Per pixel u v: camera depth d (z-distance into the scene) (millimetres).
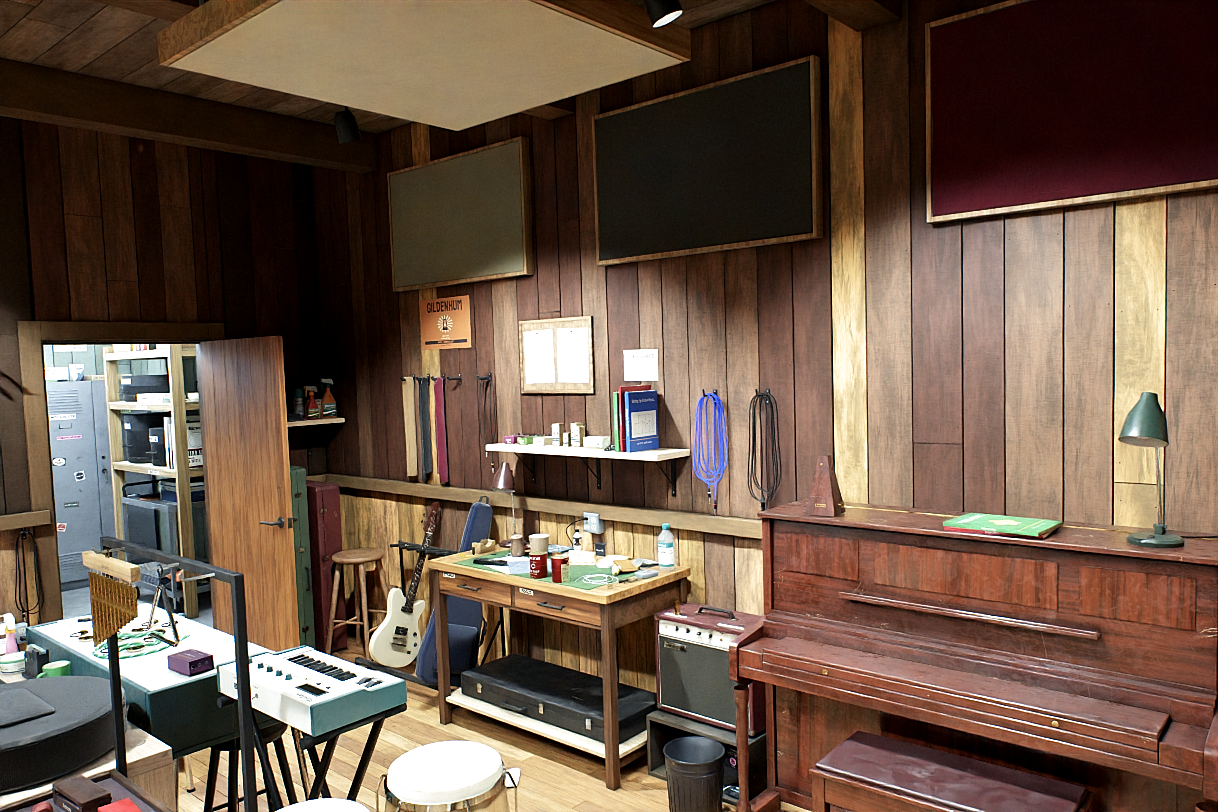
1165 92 2764
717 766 3390
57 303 4929
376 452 5810
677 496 4204
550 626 4840
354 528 6046
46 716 2399
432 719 4575
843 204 3550
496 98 3242
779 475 3830
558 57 2828
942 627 2984
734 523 3946
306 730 2382
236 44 2628
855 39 3469
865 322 3525
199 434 6756
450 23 2520
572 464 4643
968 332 3263
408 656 5193
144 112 4510
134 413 7966
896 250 3420
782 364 3782
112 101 4396
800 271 3695
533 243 4716
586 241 4468
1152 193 2805
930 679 2814
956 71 3174
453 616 4768
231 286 5673
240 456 5301
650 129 4088
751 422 3904
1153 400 2560
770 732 3450
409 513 5618
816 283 3651
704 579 4135
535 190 4679
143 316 5273
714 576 4094
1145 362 2899
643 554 4366
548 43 2702
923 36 3293
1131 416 2565
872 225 3477
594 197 4338
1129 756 2411
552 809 3613
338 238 5923
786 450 3799
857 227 3518
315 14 2425
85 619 3467
